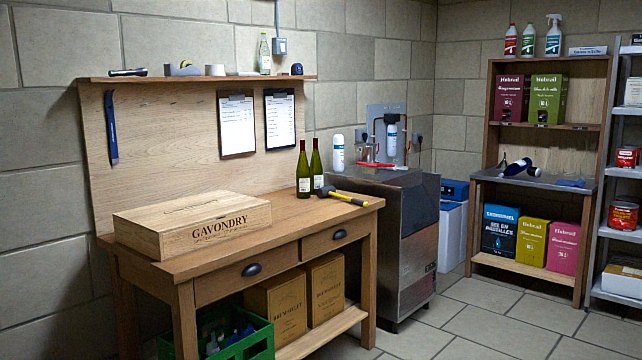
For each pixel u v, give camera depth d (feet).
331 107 9.690
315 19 8.989
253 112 7.990
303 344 7.394
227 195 6.911
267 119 8.246
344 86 9.917
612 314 9.689
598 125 10.007
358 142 10.552
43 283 5.932
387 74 11.054
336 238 7.219
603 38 10.017
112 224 6.427
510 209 11.108
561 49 10.588
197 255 5.584
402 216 8.748
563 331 9.078
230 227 6.080
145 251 5.599
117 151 6.300
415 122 12.318
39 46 5.548
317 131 9.461
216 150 7.566
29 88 5.540
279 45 8.200
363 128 10.495
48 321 6.039
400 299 8.844
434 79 12.797
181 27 6.897
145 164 6.674
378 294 9.049
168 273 5.124
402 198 8.974
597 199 9.270
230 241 6.047
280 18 8.320
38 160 5.703
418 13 11.726
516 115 10.789
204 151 7.395
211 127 7.434
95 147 6.117
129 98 6.372
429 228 9.303
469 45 11.972
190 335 5.450
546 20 10.694
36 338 5.957
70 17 5.758
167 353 6.305
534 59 10.225
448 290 10.855
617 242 10.487
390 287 8.825
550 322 9.411
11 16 5.311
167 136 6.876
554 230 10.363
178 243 5.521
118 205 6.455
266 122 8.240
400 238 8.496
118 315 6.494
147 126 6.621
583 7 10.169
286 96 8.488
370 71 10.537
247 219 6.282
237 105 7.712
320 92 9.377
